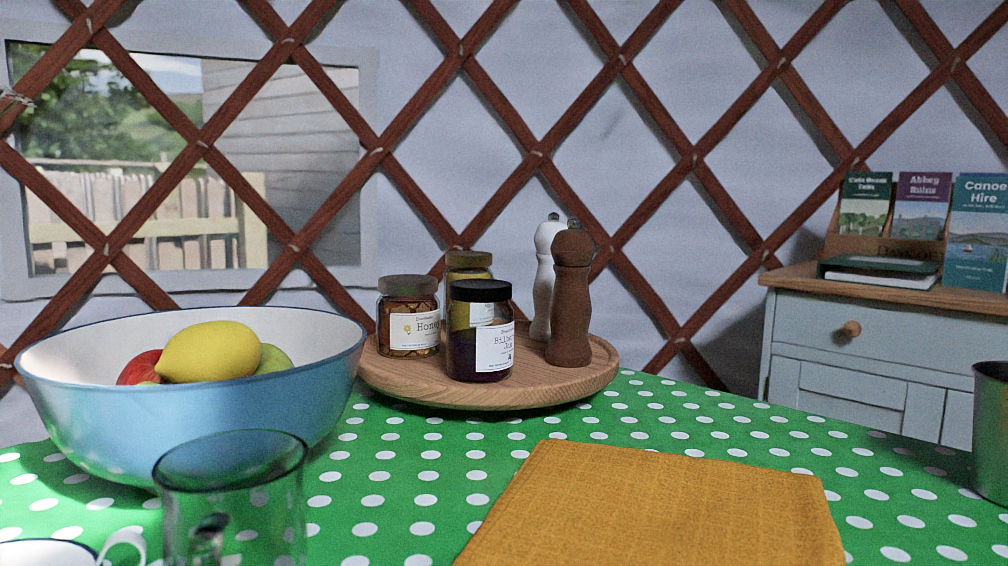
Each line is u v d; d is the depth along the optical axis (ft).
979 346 3.700
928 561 1.371
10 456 1.772
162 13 4.847
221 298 5.322
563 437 1.982
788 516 1.455
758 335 5.962
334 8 5.196
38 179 4.592
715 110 5.674
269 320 2.069
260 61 4.954
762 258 5.677
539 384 2.095
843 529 1.490
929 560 1.375
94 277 4.793
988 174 4.382
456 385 2.068
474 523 1.482
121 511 1.501
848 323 4.056
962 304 3.675
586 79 5.602
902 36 5.426
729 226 5.818
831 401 4.293
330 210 5.276
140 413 1.306
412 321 2.303
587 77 5.599
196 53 4.905
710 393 2.420
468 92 5.521
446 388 1.990
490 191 5.684
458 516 1.511
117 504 1.532
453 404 1.993
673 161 5.744
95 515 1.482
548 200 5.753
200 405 1.329
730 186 5.757
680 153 5.607
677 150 5.606
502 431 2.018
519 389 1.991
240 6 5.003
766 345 4.518
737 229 5.695
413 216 5.602
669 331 5.865
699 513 1.472
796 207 5.743
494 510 1.455
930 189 4.601
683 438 1.994
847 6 5.448
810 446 1.954
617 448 1.795
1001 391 1.571
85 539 1.385
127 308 5.069
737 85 5.629
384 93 5.388
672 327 5.858
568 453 1.760
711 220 5.816
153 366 1.717
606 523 1.417
